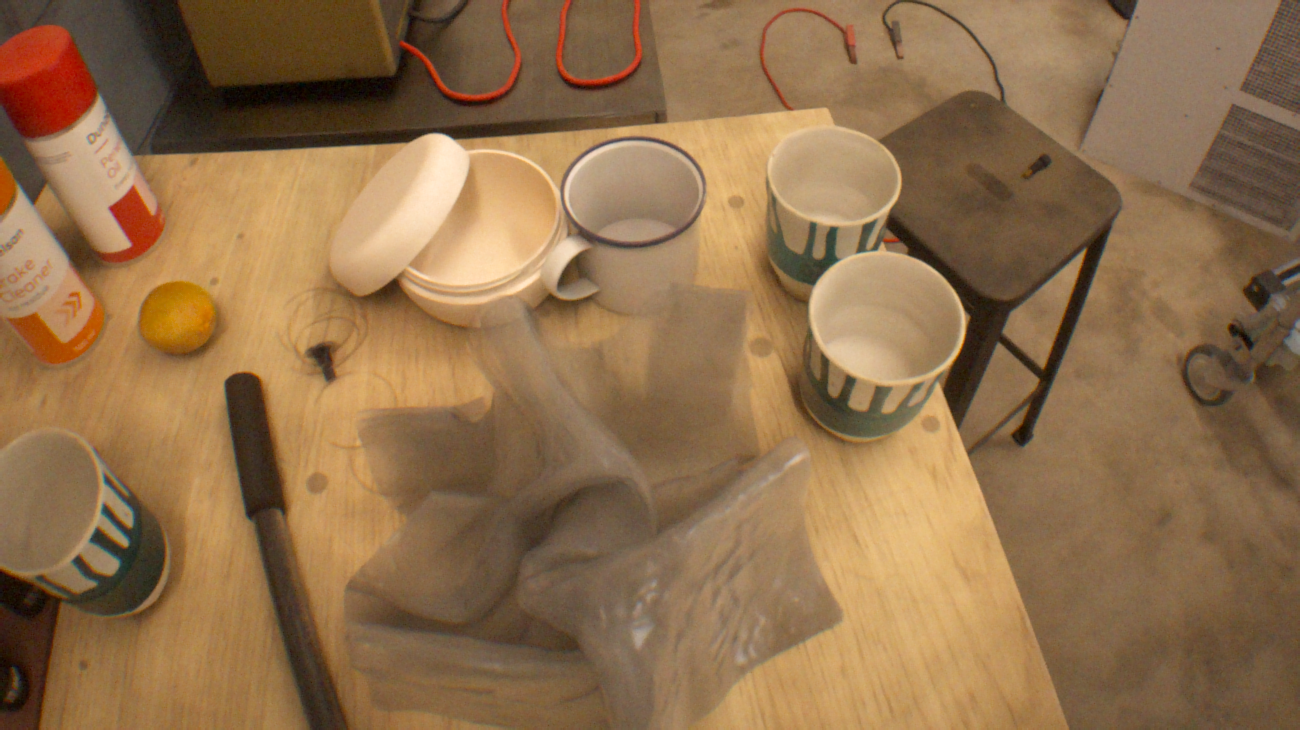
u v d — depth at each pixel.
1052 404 1.278
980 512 0.362
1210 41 1.507
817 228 0.419
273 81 0.772
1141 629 0.909
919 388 0.339
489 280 0.426
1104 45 2.208
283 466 0.370
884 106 1.986
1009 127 0.981
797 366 0.445
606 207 0.521
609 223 0.531
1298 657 0.798
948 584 0.330
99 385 0.390
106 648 0.258
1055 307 1.460
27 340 0.374
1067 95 2.018
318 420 0.397
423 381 0.426
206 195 0.535
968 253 0.813
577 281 0.466
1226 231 1.595
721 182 0.572
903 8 2.357
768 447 0.401
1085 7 2.377
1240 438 1.167
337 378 0.422
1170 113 1.636
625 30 0.896
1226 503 1.065
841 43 2.207
